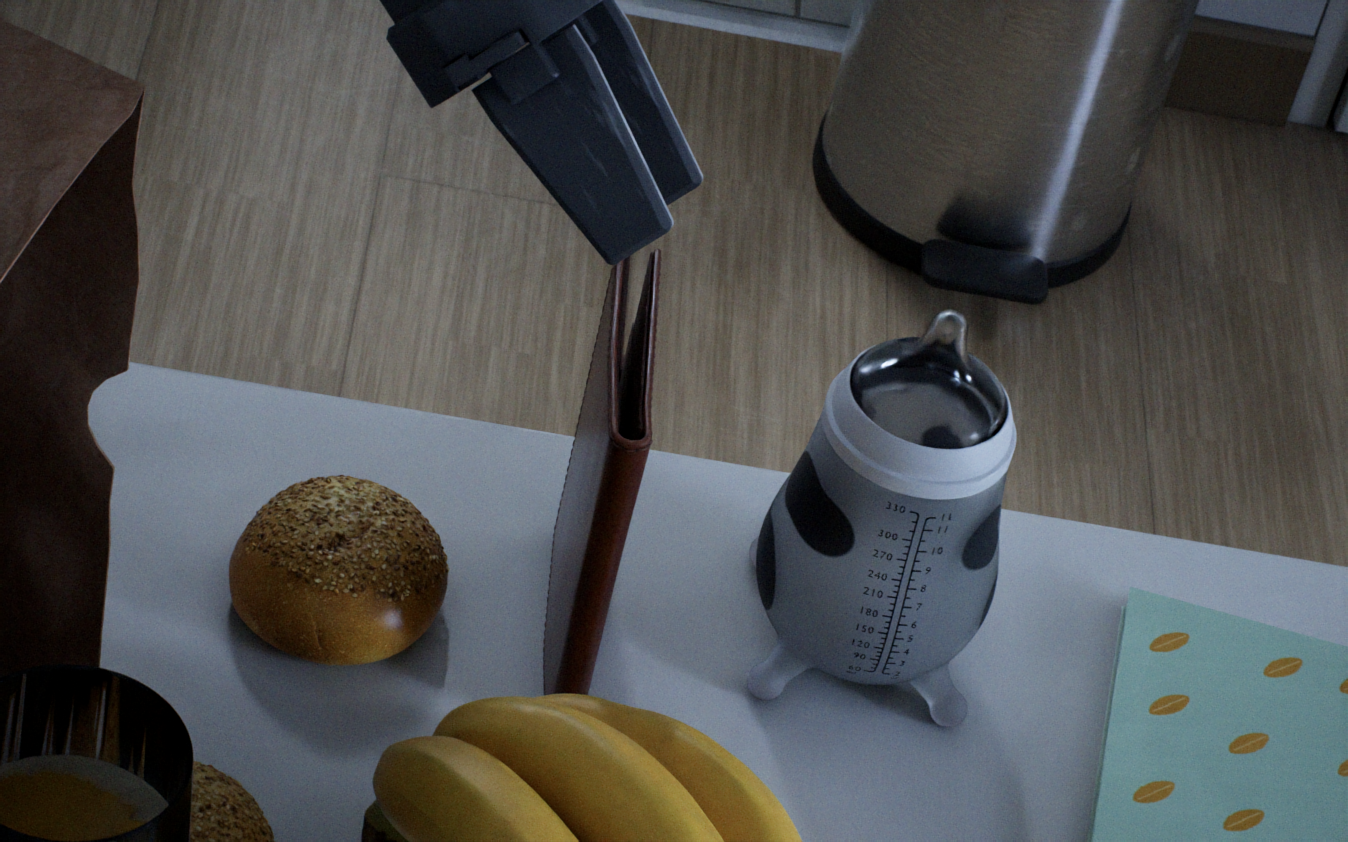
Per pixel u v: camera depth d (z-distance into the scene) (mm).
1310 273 2673
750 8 2801
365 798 1099
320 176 2532
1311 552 2425
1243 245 2684
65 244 986
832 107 2611
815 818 1129
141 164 2503
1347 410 2553
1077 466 2447
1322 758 1179
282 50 2639
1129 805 1145
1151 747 1167
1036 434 2465
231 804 1042
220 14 2659
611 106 910
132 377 1226
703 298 2509
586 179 913
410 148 2577
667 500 1231
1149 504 2431
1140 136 2541
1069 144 2495
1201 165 2755
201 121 2554
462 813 987
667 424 2398
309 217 2494
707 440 2393
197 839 1027
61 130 916
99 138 918
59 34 2601
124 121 922
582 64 906
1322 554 2425
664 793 1001
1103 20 2421
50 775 941
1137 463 2462
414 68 906
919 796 1145
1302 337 2610
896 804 1141
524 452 1236
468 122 2615
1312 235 2712
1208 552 1265
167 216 2465
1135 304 2602
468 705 1044
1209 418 2516
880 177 2555
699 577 1204
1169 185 2726
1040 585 1234
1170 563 1257
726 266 2543
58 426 1024
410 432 1232
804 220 2602
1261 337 2600
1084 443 2467
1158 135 2775
